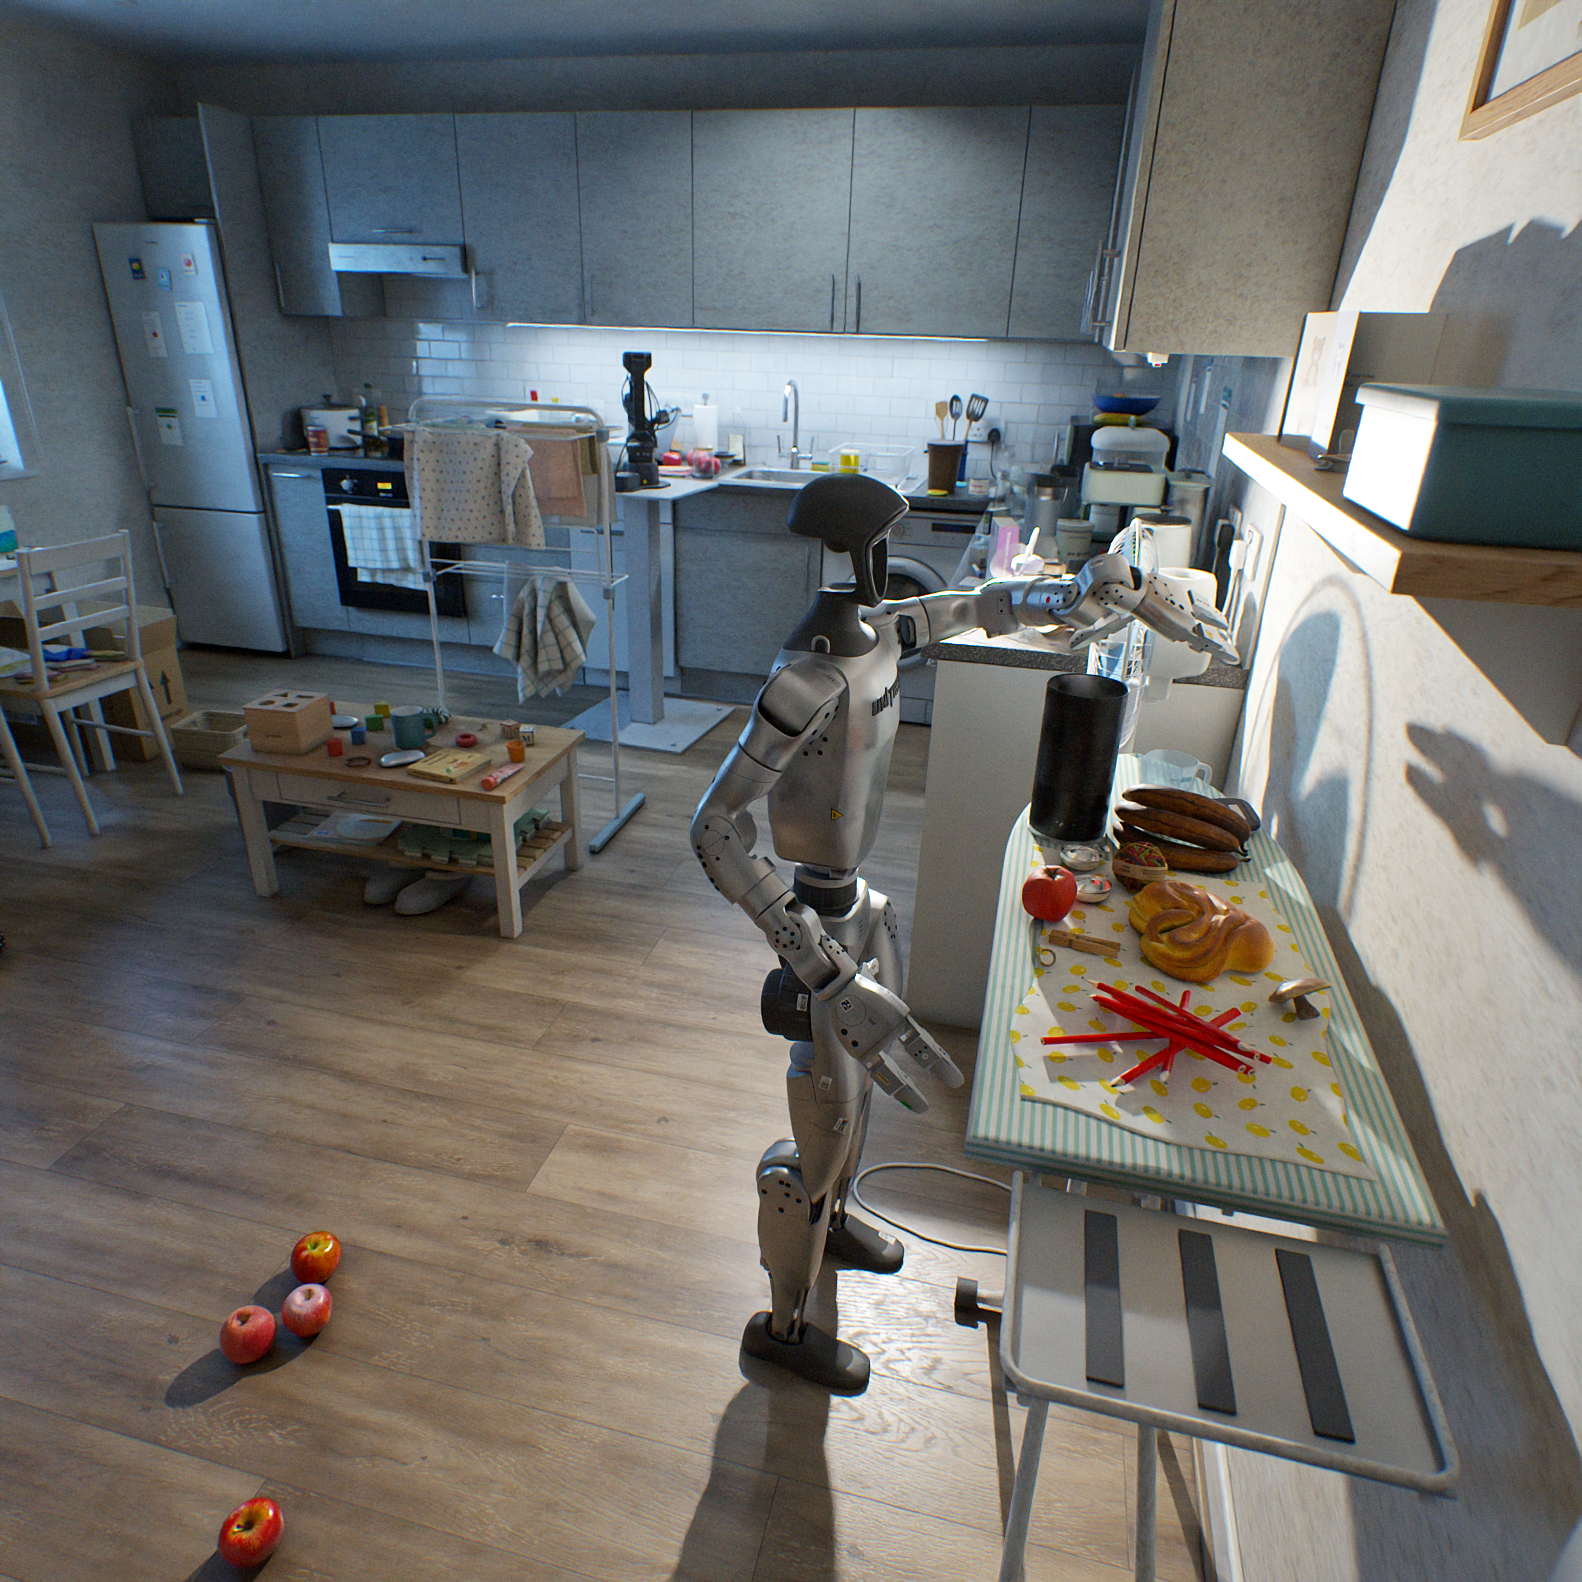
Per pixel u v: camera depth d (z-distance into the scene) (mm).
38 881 2941
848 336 4283
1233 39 1616
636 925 2818
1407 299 1320
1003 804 2204
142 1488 1445
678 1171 2010
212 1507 1425
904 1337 1694
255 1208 1898
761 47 3890
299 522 4599
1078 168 3592
